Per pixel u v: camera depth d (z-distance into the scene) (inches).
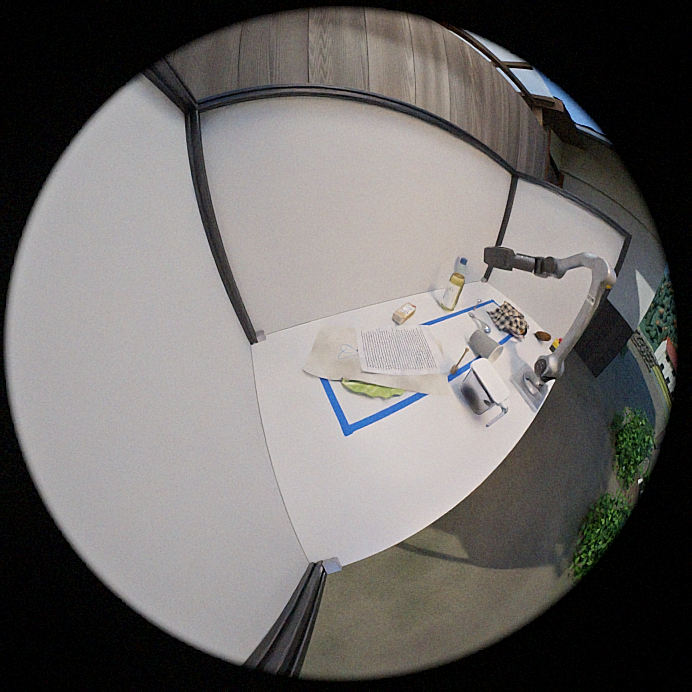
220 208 12.62
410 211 20.16
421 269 28.28
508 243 27.82
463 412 16.95
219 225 13.72
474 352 22.52
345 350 23.26
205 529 3.30
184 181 7.46
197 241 10.87
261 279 19.83
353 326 26.24
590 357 45.49
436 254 27.07
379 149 13.20
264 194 13.55
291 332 25.68
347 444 15.70
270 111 7.33
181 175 6.78
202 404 7.61
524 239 23.60
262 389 19.63
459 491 11.55
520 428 14.34
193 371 7.75
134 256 3.87
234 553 3.54
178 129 3.96
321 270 22.20
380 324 26.46
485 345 20.18
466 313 28.44
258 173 11.80
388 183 16.62
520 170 18.63
